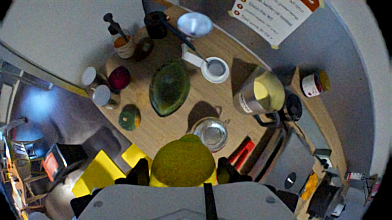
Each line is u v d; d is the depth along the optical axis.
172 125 0.420
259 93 0.384
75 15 0.284
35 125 1.067
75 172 1.089
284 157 0.312
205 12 0.458
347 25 0.086
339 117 0.299
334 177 0.404
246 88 0.347
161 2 0.530
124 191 0.053
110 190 0.051
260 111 0.323
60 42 0.303
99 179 0.369
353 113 0.210
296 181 0.303
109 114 0.405
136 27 0.682
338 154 0.334
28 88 1.115
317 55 0.255
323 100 0.345
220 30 0.496
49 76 0.338
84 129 1.198
